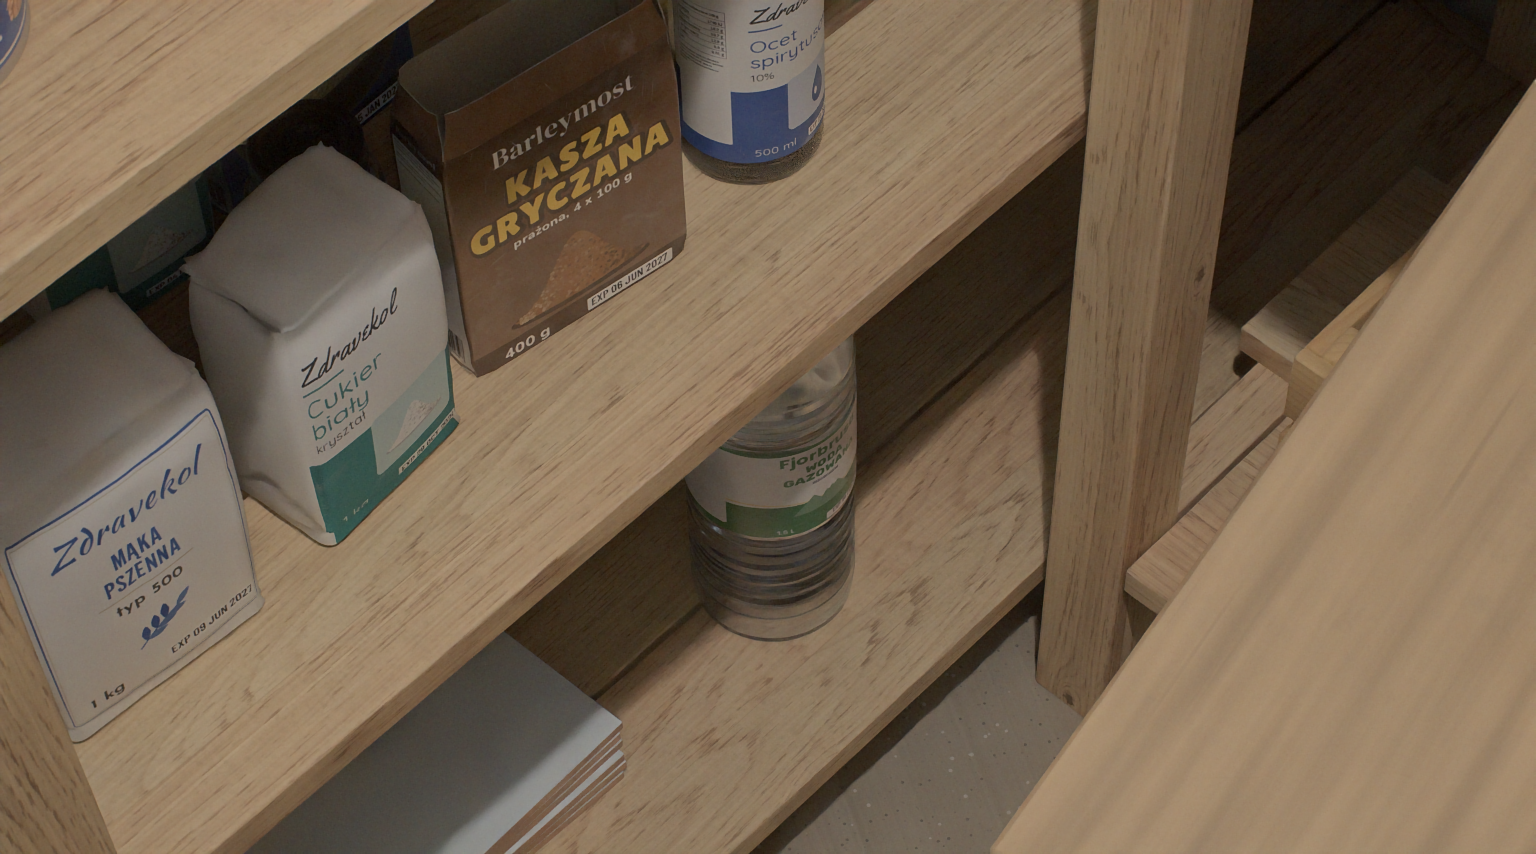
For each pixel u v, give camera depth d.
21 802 1.076
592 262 1.322
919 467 1.749
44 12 0.965
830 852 1.721
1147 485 1.585
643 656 1.687
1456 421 0.824
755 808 1.625
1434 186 1.778
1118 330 1.484
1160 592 1.620
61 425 1.116
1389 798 0.759
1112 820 0.757
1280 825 0.755
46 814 1.093
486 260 1.272
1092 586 1.662
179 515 1.168
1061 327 1.805
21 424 1.116
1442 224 0.864
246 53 0.953
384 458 1.266
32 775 1.072
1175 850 0.752
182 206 1.320
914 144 1.400
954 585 1.703
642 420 1.314
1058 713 1.770
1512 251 0.858
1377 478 0.814
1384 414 0.826
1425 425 0.824
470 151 1.217
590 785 1.612
